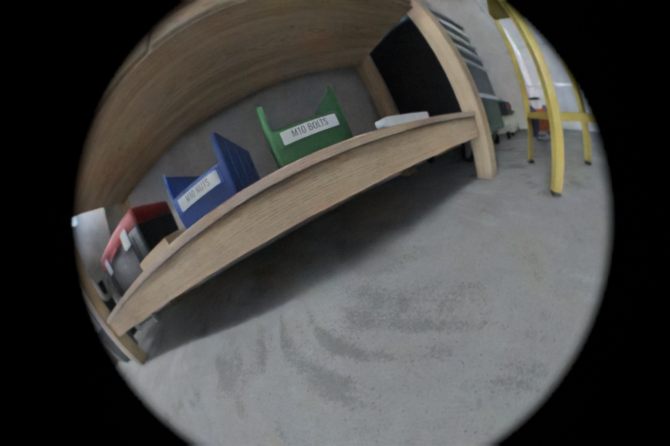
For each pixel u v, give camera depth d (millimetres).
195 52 129
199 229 178
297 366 170
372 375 132
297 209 234
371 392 111
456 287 191
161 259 153
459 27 324
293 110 666
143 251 192
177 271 175
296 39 295
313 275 385
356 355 167
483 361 82
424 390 90
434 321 165
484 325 117
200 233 186
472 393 58
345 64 574
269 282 432
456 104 482
